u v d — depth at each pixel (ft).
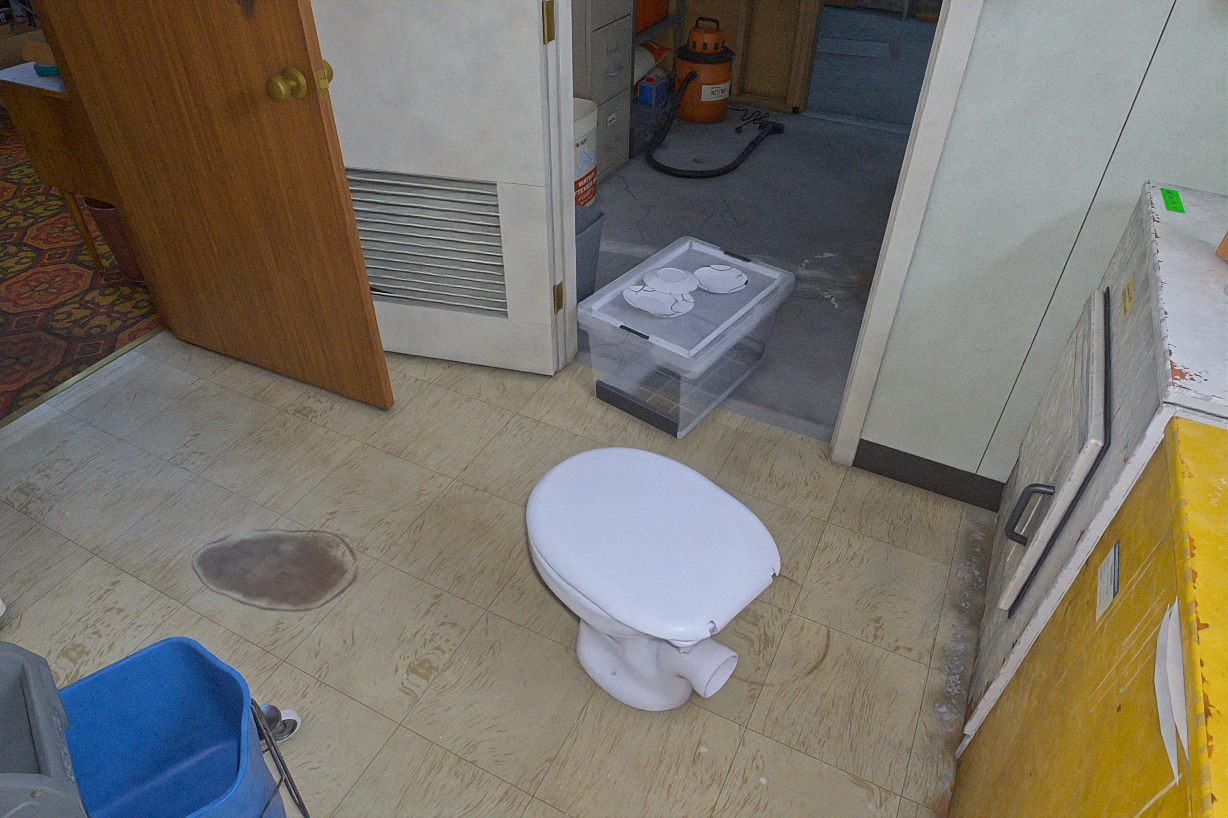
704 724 4.970
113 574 5.783
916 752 4.840
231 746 4.384
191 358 7.916
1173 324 3.200
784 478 6.722
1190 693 1.918
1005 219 5.090
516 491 6.545
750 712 5.039
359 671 5.213
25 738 3.385
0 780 2.650
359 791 4.593
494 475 6.687
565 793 4.614
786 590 5.802
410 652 5.335
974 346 5.703
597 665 5.174
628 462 4.813
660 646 4.840
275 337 7.321
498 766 4.732
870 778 4.709
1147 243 3.886
